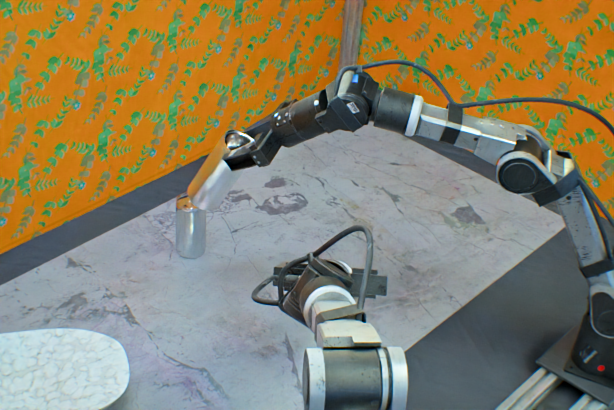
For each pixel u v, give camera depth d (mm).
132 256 1793
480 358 1649
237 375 1574
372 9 2203
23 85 1650
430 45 2132
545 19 1919
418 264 1834
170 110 1942
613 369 1561
